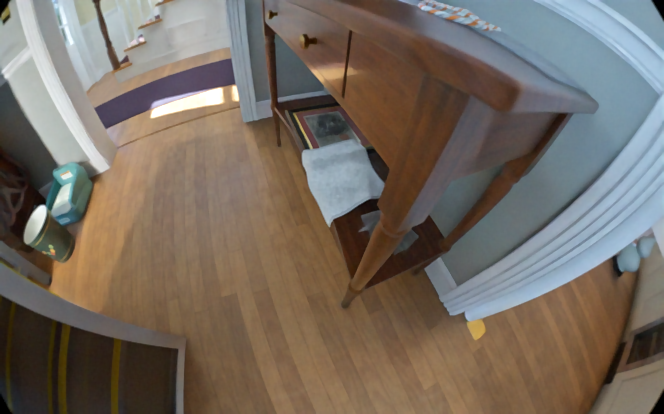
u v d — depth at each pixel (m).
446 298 0.716
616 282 0.749
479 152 0.208
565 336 0.620
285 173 1.047
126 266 0.714
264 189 0.987
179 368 0.513
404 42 0.108
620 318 0.595
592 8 0.105
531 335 0.650
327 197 0.672
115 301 0.623
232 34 0.834
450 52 0.093
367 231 0.625
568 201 0.291
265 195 0.969
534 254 0.376
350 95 0.267
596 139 0.208
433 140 0.158
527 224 0.397
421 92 0.152
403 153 0.199
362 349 0.653
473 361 0.617
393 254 0.590
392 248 0.310
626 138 0.150
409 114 0.181
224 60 1.850
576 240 0.275
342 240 0.605
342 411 0.531
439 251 0.602
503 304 0.530
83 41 1.379
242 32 0.839
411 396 0.559
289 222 0.903
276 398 0.542
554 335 0.634
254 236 0.857
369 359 0.634
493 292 0.519
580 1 0.118
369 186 0.668
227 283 0.743
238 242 0.836
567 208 0.286
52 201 0.700
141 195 0.918
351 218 0.645
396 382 0.589
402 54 0.114
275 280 0.768
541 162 0.334
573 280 0.787
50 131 0.607
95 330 0.249
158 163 1.043
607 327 0.589
